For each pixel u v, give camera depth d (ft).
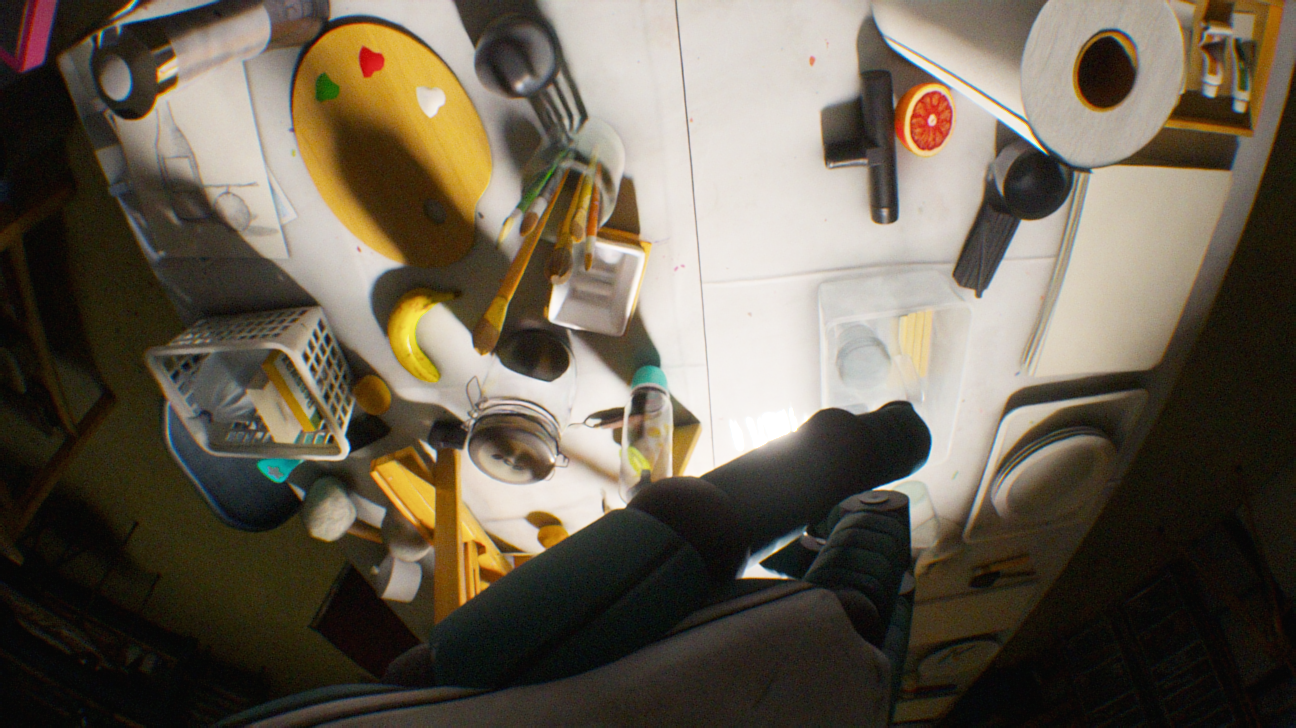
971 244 2.014
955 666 4.593
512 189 1.980
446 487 2.615
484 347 1.209
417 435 2.792
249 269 2.187
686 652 0.224
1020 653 10.342
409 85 1.719
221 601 10.042
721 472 0.319
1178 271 1.956
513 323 2.345
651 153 1.892
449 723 0.179
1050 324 2.165
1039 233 1.998
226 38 1.154
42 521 8.336
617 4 1.586
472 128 1.820
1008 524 3.158
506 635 0.218
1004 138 1.779
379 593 3.313
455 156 1.882
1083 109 0.863
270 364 2.046
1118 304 2.082
